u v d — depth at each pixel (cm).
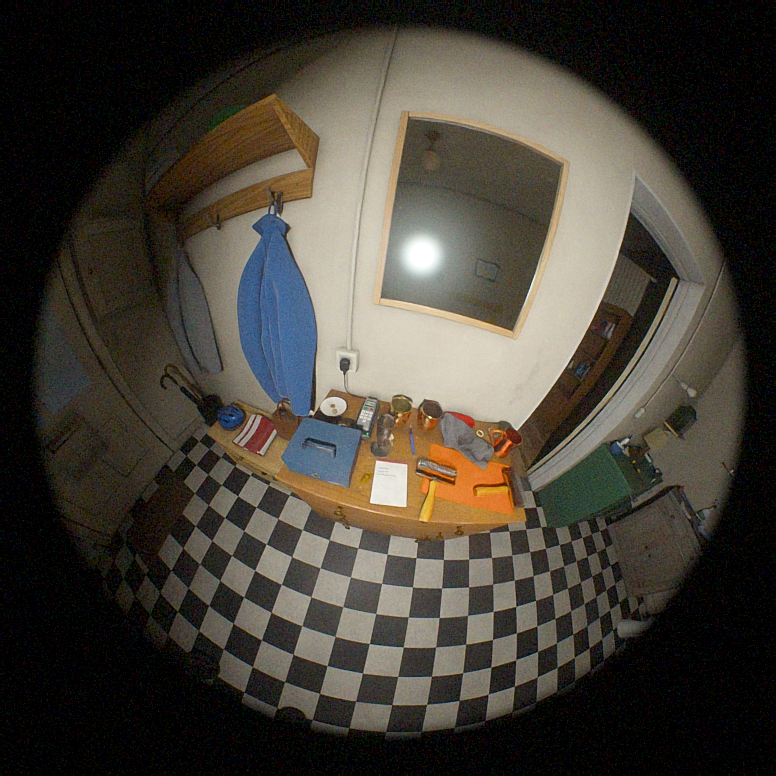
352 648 29.0
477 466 54.4
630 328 81.1
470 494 45.7
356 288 50.8
